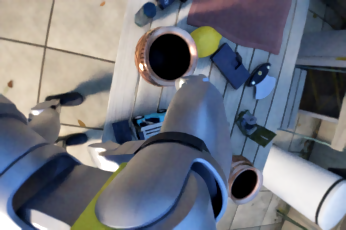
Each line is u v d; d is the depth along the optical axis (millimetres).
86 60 1125
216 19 556
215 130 130
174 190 76
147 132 465
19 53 1004
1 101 104
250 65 633
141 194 73
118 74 508
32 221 78
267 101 686
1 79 1001
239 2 567
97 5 1078
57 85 1104
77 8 1049
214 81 602
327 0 1542
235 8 569
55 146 110
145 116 532
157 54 527
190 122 126
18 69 1020
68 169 110
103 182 99
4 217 76
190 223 65
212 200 121
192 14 533
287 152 1543
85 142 1206
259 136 645
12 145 92
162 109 562
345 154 1654
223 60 574
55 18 1025
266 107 691
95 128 1229
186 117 130
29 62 1031
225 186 102
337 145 930
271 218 2005
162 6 490
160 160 91
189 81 202
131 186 77
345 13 1625
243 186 642
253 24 600
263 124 703
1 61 982
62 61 1085
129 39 498
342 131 913
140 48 417
